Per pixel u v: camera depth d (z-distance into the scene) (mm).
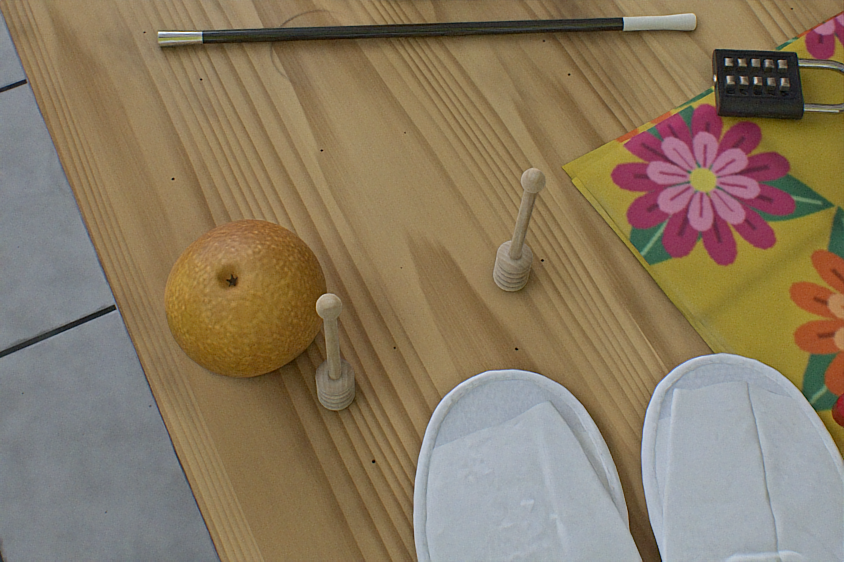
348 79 744
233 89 737
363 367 634
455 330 648
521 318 653
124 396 1402
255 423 614
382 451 608
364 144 717
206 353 581
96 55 750
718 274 668
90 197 690
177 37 747
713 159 713
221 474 598
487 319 652
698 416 604
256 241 589
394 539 582
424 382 630
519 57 758
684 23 767
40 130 1617
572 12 781
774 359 639
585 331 650
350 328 647
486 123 728
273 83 741
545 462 590
